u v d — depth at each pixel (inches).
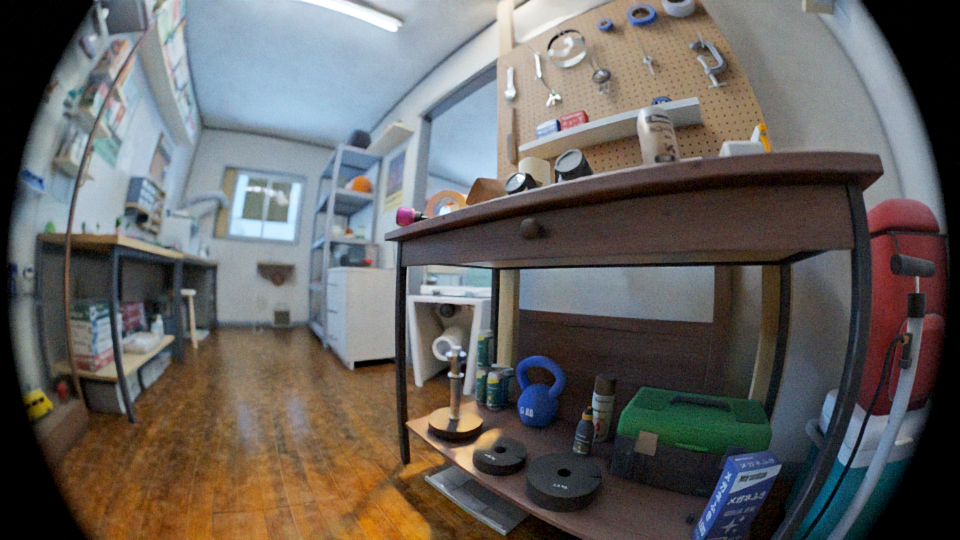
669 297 26.46
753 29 12.39
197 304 66.25
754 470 6.57
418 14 47.85
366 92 80.44
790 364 14.85
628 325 29.70
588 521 12.83
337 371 59.24
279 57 51.51
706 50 16.53
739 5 12.07
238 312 90.65
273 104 74.34
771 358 14.75
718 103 17.37
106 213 17.97
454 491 23.47
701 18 15.32
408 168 76.36
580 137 28.14
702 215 9.13
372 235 91.08
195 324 65.11
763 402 14.52
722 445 11.55
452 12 47.96
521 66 38.04
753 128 14.92
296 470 21.79
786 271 13.04
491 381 33.05
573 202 13.81
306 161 111.50
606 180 11.48
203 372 38.10
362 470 25.20
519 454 20.98
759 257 12.70
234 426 25.43
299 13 37.72
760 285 18.83
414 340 56.83
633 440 16.90
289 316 101.91
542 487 15.63
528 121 37.10
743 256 13.22
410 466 27.62
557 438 25.37
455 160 144.95
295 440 27.76
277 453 23.64
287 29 41.71
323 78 67.93
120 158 18.79
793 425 12.65
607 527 11.82
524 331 41.91
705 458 12.25
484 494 23.12
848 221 3.37
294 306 110.37
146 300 42.08
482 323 53.99
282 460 22.66
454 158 142.35
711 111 18.21
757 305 19.00
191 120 45.58
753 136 13.75
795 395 13.50
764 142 12.24
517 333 40.23
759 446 9.26
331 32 48.45
